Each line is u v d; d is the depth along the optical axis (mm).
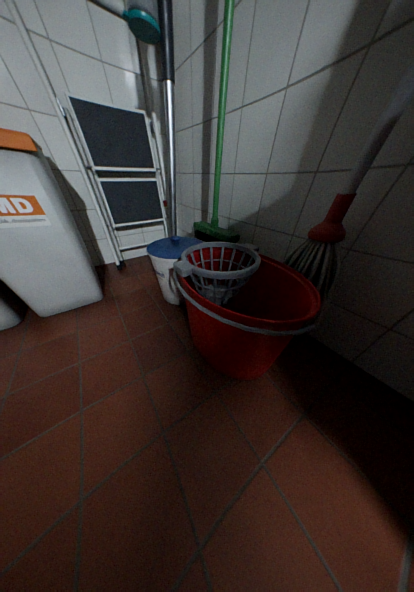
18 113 651
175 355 519
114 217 854
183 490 308
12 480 331
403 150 323
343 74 356
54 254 566
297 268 429
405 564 276
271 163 501
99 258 1005
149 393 432
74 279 637
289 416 393
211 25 545
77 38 651
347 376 470
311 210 454
